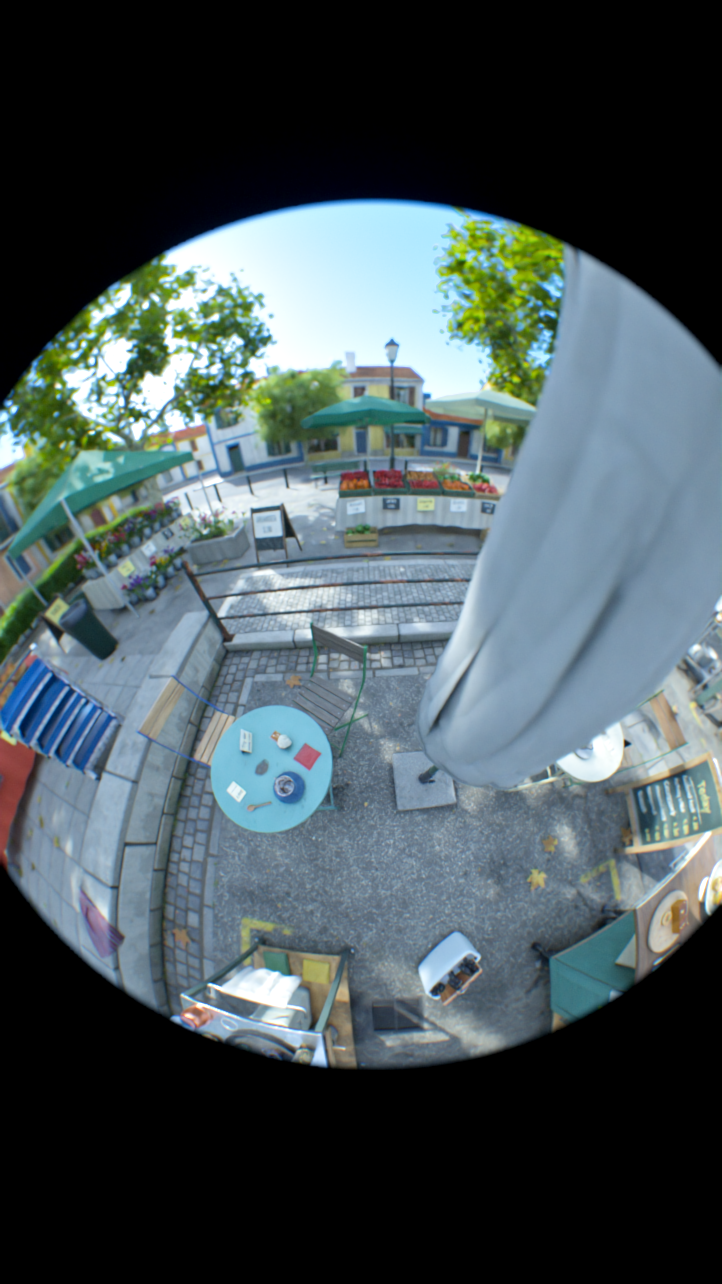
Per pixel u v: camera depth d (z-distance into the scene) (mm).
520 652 242
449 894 894
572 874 812
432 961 552
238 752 915
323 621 2379
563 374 91
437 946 652
